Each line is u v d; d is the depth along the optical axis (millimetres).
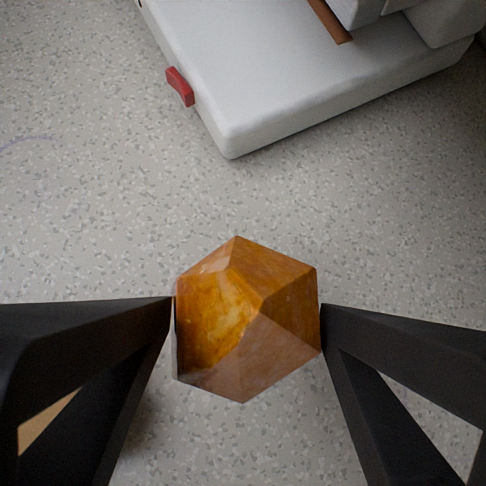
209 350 96
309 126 286
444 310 274
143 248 247
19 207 239
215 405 228
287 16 277
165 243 251
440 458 88
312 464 228
